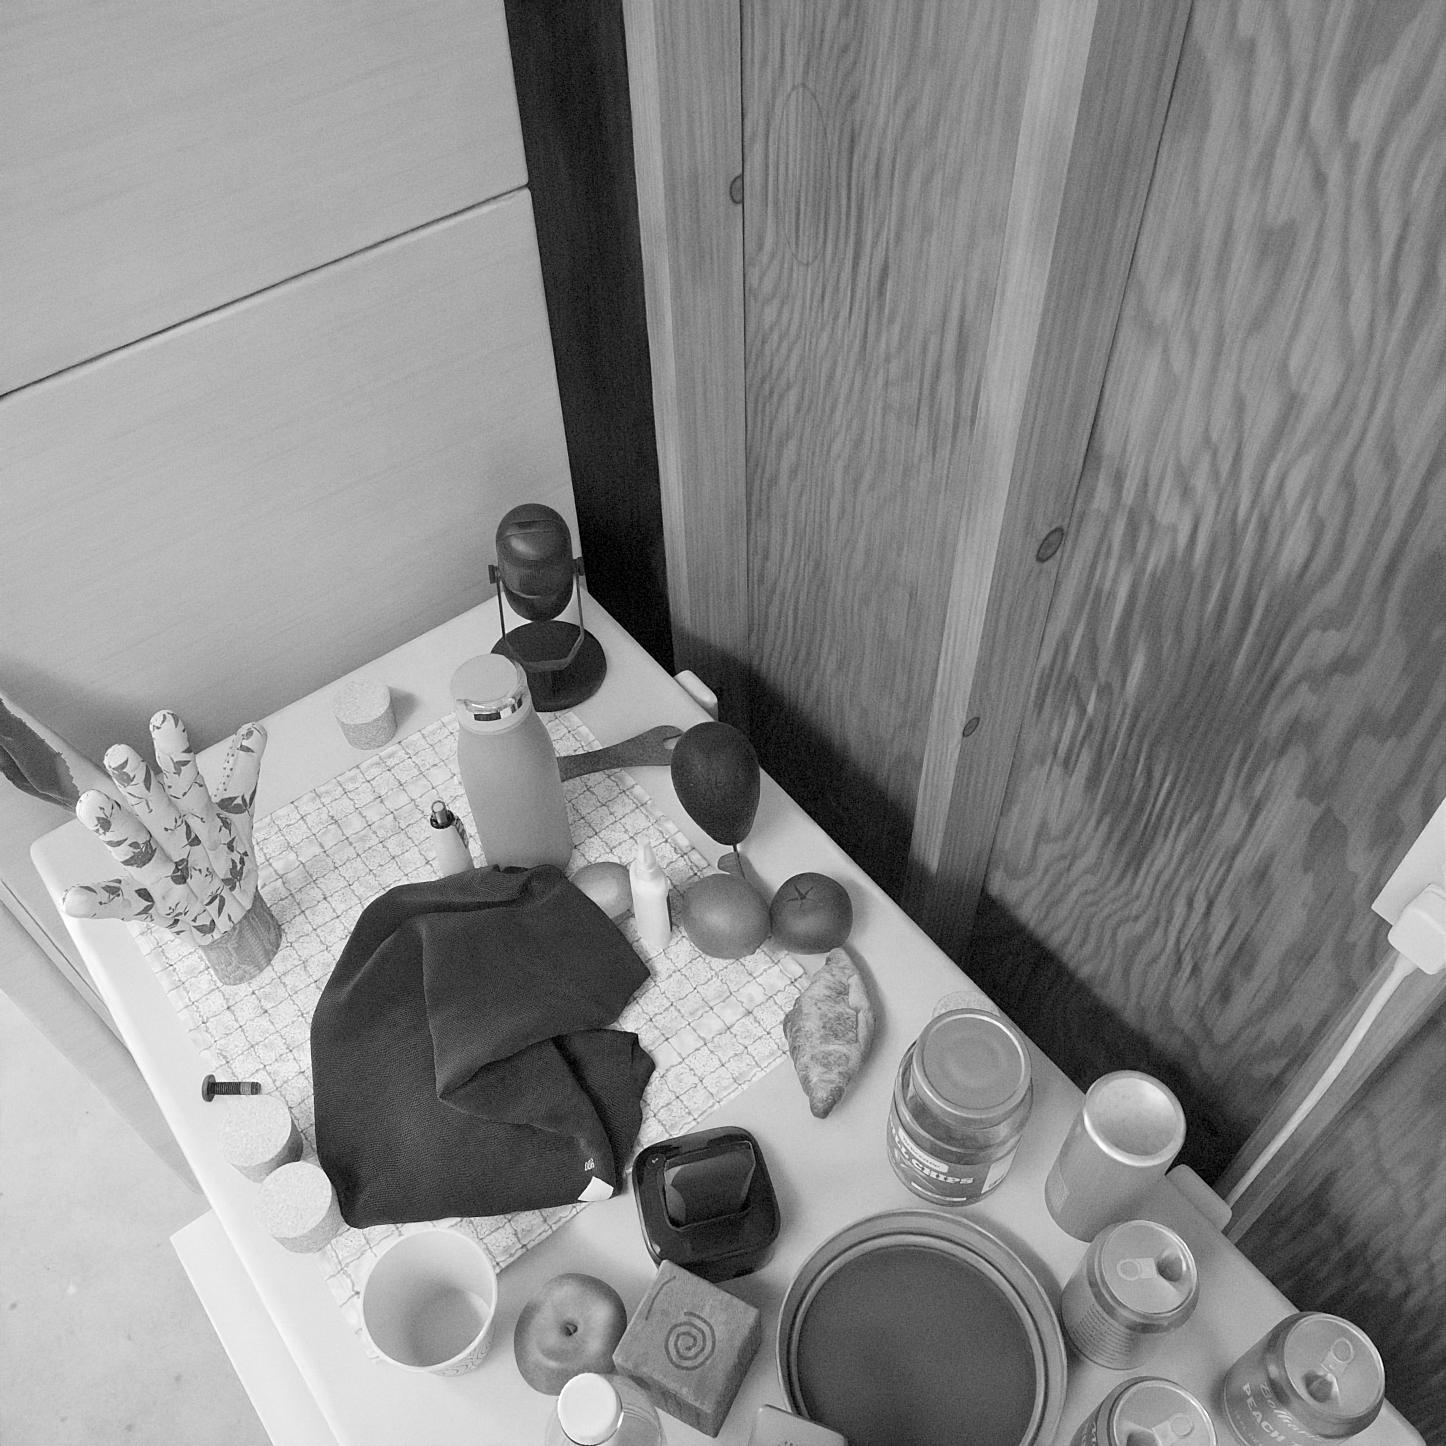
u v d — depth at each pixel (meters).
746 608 1.562
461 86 0.997
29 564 1.020
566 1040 0.982
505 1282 0.886
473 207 1.075
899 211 1.010
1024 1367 0.844
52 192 0.864
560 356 1.648
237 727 1.261
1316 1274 1.278
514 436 1.251
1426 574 0.790
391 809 1.125
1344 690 0.887
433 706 1.200
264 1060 0.985
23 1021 1.943
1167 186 0.802
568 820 1.067
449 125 1.011
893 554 1.257
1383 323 0.732
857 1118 0.953
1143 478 0.942
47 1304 1.692
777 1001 1.008
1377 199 0.698
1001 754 1.232
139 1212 1.765
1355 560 0.827
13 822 1.164
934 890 1.347
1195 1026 1.236
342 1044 0.989
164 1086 0.978
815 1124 0.951
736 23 1.042
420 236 1.056
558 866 1.066
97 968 1.041
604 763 1.148
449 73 0.984
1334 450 0.799
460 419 1.198
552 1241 0.903
